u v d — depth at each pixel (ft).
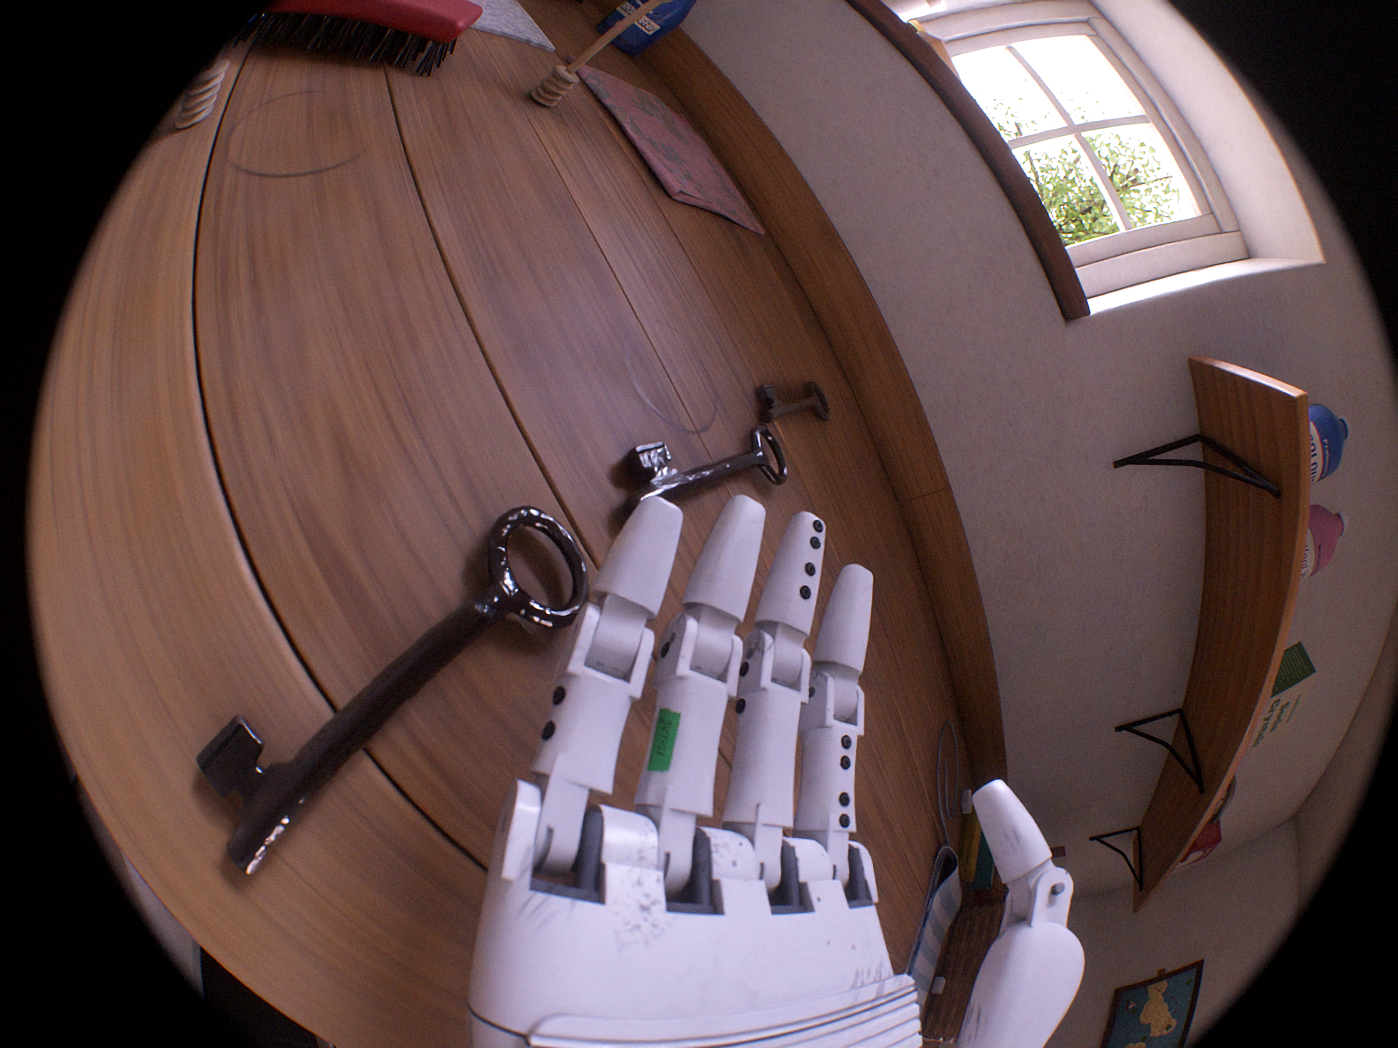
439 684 0.286
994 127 0.817
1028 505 1.491
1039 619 1.658
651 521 0.284
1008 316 1.221
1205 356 0.815
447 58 0.327
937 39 0.751
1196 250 0.942
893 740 1.047
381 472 0.284
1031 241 1.061
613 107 0.696
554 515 0.423
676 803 0.212
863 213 1.274
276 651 0.183
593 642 0.243
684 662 0.269
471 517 0.348
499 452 0.385
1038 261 1.071
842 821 0.261
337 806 0.182
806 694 0.312
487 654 0.328
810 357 1.262
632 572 0.266
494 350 0.398
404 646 0.271
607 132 0.691
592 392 0.504
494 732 0.311
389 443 0.293
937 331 1.377
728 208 1.089
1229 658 0.850
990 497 1.559
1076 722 1.751
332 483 0.246
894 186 1.168
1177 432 1.018
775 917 0.175
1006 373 1.322
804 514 0.375
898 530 1.573
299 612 0.207
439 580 0.310
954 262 1.221
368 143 0.251
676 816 0.209
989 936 1.239
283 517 0.208
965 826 1.720
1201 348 0.814
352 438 0.265
